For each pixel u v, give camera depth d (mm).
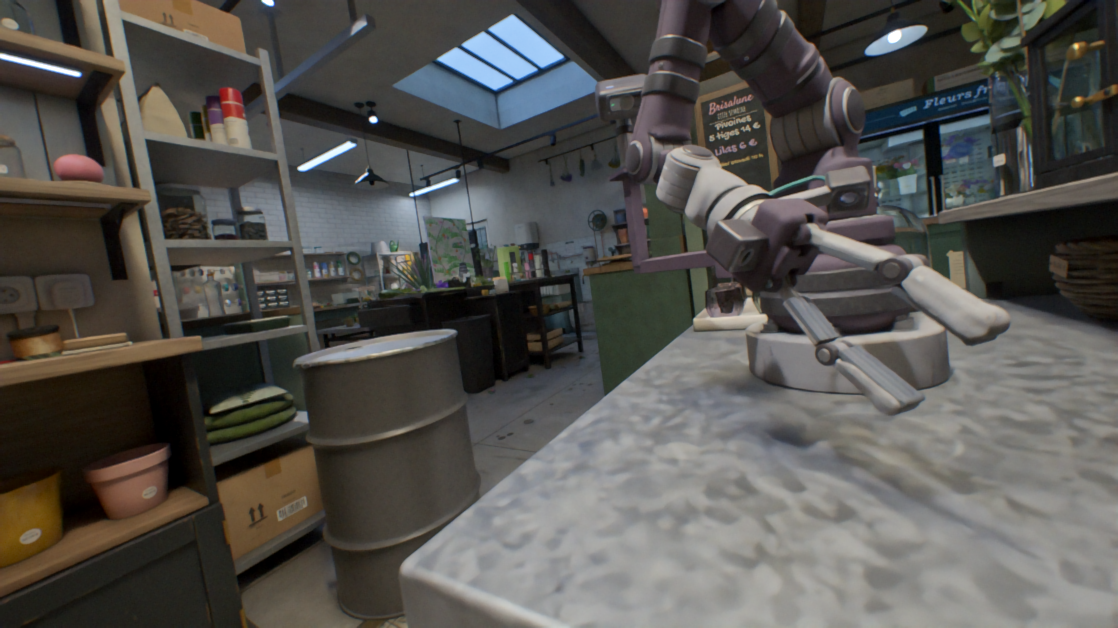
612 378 2285
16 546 737
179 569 852
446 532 219
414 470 1083
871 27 4006
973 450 230
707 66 1911
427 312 3257
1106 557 149
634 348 2192
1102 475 194
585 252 5995
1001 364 358
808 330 217
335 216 6135
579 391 2890
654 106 316
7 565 731
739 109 1756
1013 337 432
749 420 311
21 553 743
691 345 607
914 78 4016
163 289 1132
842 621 138
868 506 195
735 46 328
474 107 4935
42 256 942
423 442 1101
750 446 270
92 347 790
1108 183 339
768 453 257
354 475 1045
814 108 362
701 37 309
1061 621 128
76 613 730
